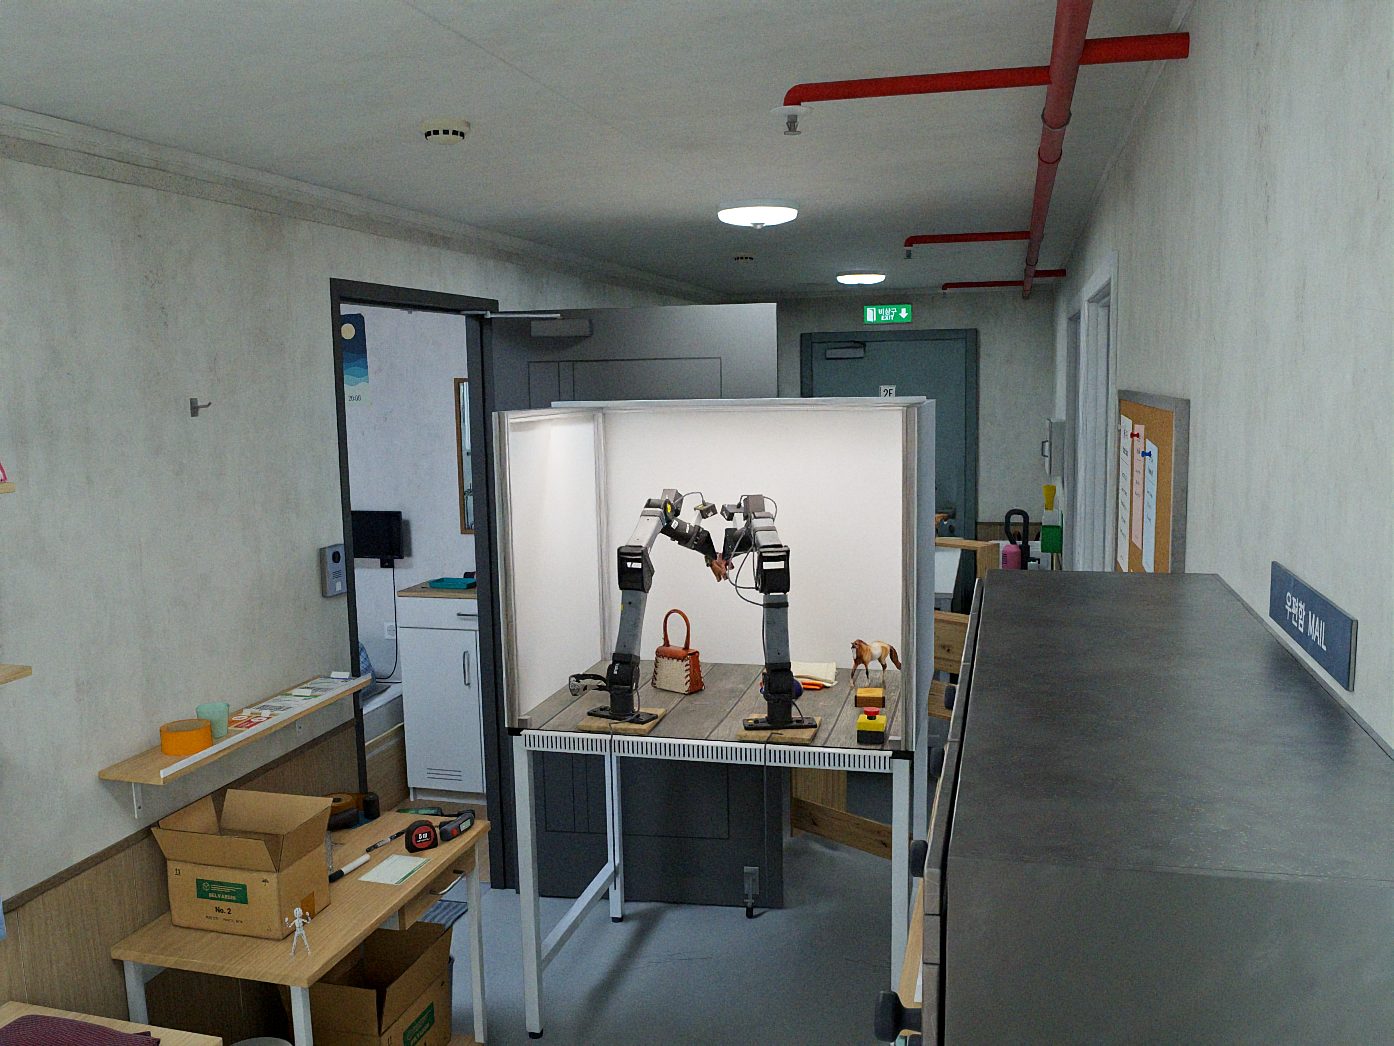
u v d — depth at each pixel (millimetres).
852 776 5437
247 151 2527
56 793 2179
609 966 3708
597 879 3843
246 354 2723
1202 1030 546
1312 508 910
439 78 1966
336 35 1702
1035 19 1692
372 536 5335
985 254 5110
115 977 2324
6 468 2060
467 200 3310
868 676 3514
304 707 2699
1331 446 857
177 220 2482
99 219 2264
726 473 3763
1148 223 2049
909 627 2871
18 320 2079
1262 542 1093
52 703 2169
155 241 2419
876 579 3686
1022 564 6238
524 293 4280
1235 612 1117
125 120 2192
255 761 2775
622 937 3902
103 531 2292
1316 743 721
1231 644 987
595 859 4166
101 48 1720
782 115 1845
